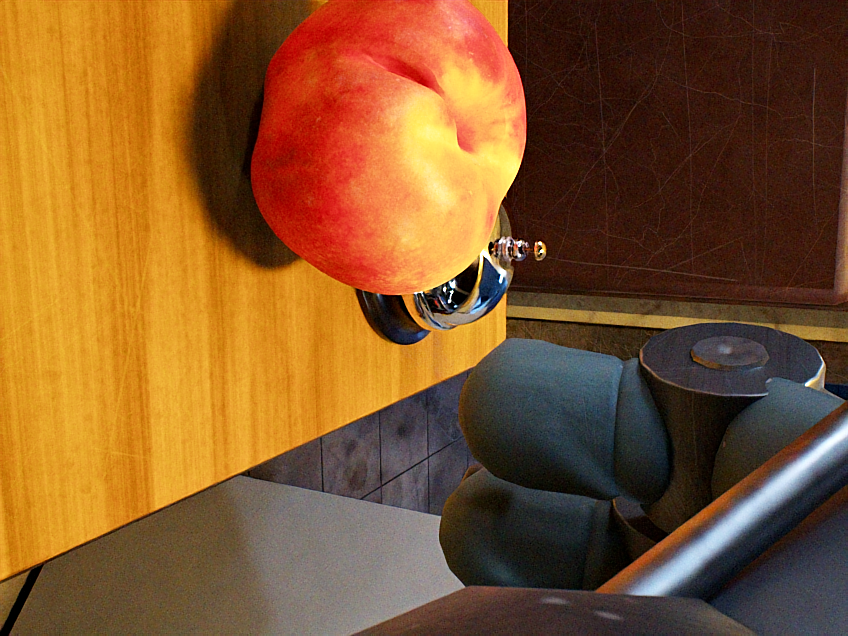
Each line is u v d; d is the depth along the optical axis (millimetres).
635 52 745
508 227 352
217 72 266
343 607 884
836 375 793
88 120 226
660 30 732
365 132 231
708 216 737
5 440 212
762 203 715
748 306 820
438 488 2020
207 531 998
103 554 1039
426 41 242
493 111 262
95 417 235
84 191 227
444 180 241
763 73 700
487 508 104
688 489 84
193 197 261
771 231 715
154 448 255
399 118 233
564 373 88
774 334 89
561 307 911
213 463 277
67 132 221
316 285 319
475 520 103
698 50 720
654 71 740
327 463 1618
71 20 220
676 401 81
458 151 249
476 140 264
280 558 943
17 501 216
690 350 87
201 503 1023
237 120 276
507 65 260
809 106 687
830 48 674
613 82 758
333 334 330
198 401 269
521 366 90
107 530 242
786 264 714
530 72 793
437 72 243
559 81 781
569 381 88
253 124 282
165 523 1028
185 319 262
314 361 321
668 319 862
